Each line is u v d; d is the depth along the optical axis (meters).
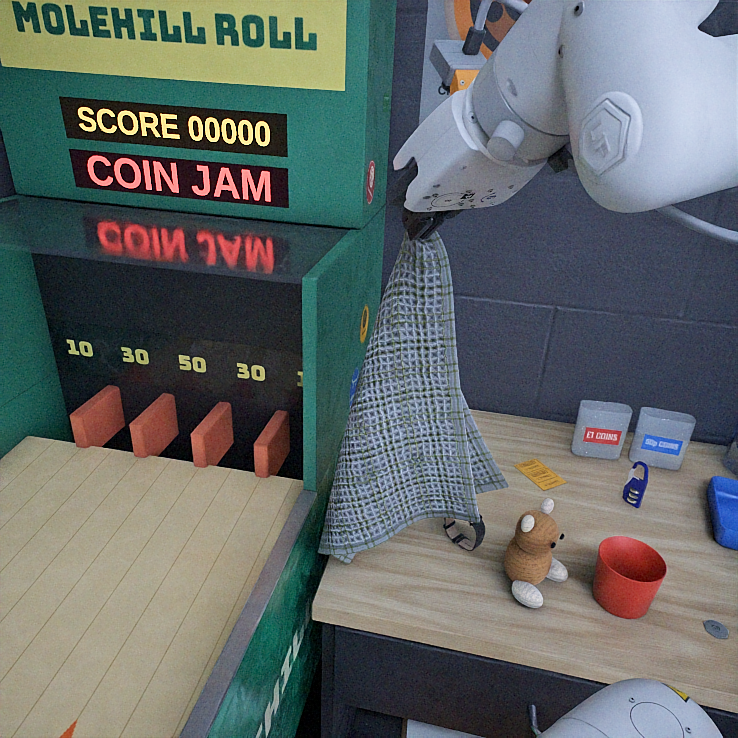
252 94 0.811
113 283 0.969
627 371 1.123
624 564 0.809
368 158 0.840
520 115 0.366
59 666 0.681
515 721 0.776
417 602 0.770
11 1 0.824
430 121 0.427
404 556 0.840
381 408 0.648
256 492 0.920
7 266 0.933
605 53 0.287
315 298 0.671
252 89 0.808
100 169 0.903
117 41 0.817
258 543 0.835
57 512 0.876
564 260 1.057
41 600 0.752
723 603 0.796
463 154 0.410
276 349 0.961
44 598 0.755
